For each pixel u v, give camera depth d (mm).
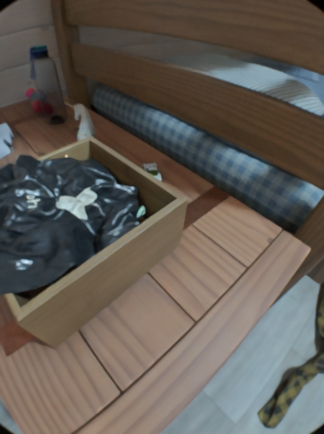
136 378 234
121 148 549
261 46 323
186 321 279
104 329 269
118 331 268
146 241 267
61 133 596
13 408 200
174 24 411
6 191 264
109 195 327
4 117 675
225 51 1409
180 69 465
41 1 633
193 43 1202
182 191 447
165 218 269
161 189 301
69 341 257
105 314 281
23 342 250
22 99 814
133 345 258
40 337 214
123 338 263
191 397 222
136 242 250
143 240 260
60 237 221
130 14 474
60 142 563
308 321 753
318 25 246
